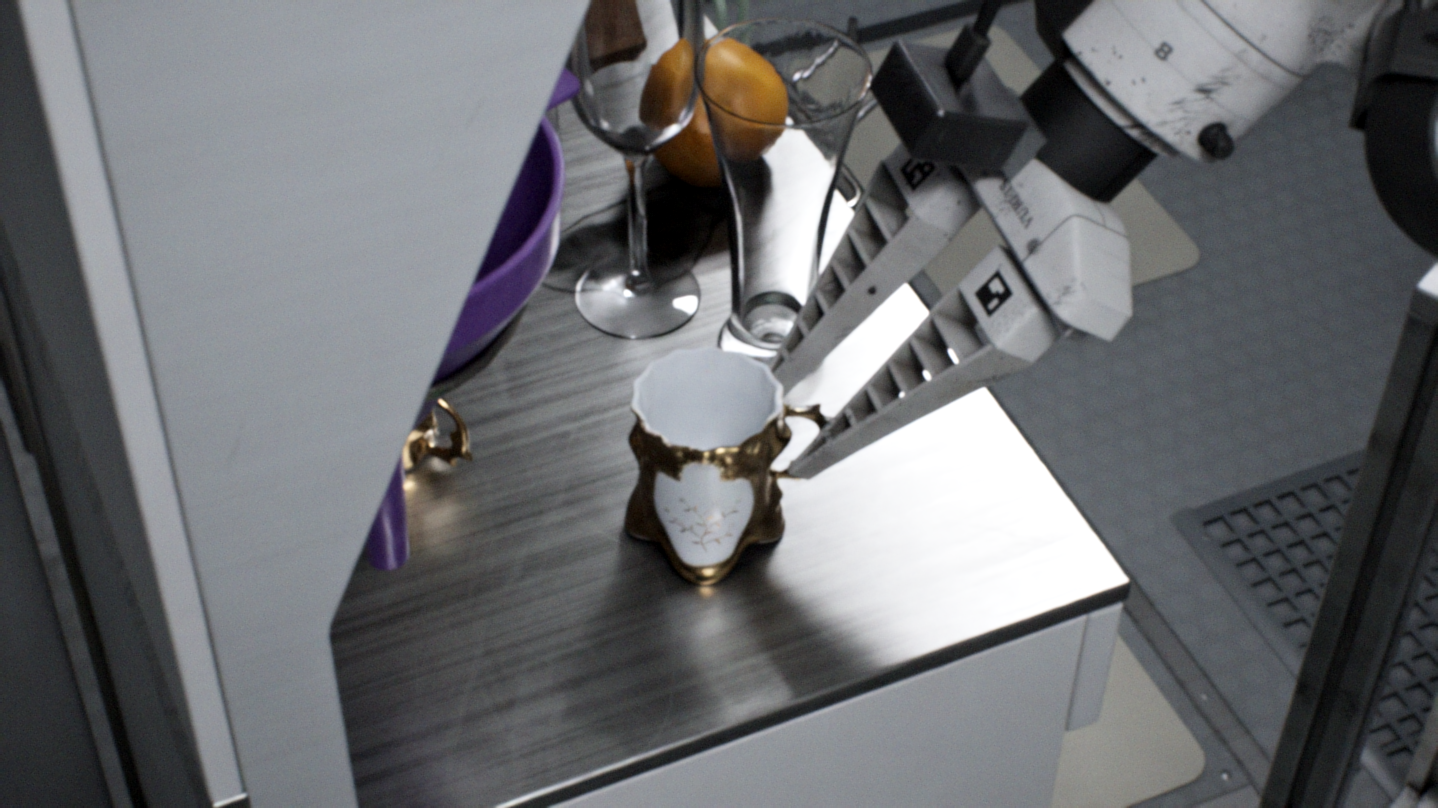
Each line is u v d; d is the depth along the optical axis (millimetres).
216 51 603
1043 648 969
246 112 620
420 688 920
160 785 1209
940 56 847
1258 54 822
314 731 803
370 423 716
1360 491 1236
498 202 679
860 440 927
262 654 766
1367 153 763
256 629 756
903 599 956
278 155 634
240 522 721
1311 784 1397
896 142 2671
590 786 896
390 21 620
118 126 606
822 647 937
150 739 1153
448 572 962
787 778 952
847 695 930
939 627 946
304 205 649
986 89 844
